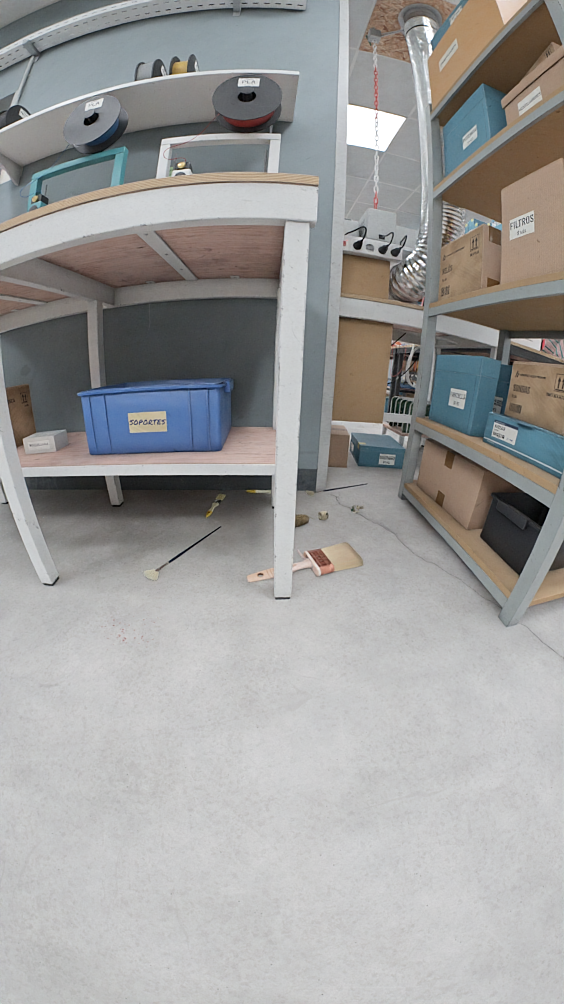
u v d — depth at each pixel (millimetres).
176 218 328
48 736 292
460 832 215
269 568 780
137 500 1097
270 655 529
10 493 492
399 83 850
